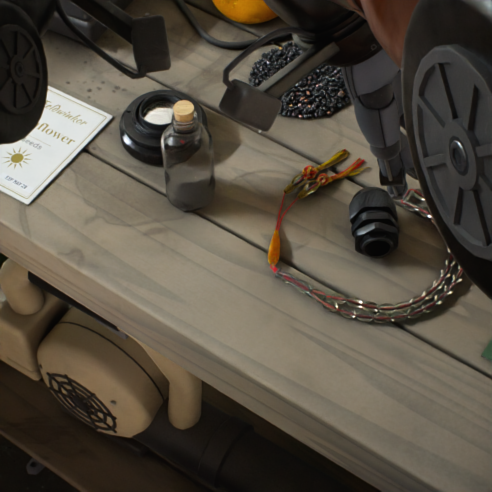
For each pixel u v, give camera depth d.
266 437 1.394
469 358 0.786
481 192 0.282
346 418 0.758
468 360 0.785
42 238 0.858
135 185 0.889
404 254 0.842
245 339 0.799
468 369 0.780
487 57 0.261
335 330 0.802
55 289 1.208
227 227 0.863
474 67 0.264
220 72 0.966
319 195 0.879
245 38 0.992
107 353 1.262
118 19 0.552
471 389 0.770
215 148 0.911
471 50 0.268
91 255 0.847
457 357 0.789
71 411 1.358
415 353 0.789
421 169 0.320
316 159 0.903
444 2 0.275
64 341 1.276
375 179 0.888
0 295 1.441
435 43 0.287
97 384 1.260
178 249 0.849
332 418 0.759
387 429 0.753
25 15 0.504
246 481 1.264
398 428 0.753
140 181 0.896
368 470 0.818
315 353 0.791
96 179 0.893
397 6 0.335
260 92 0.537
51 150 0.911
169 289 0.826
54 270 0.870
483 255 0.289
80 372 1.263
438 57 0.281
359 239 0.822
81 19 0.963
